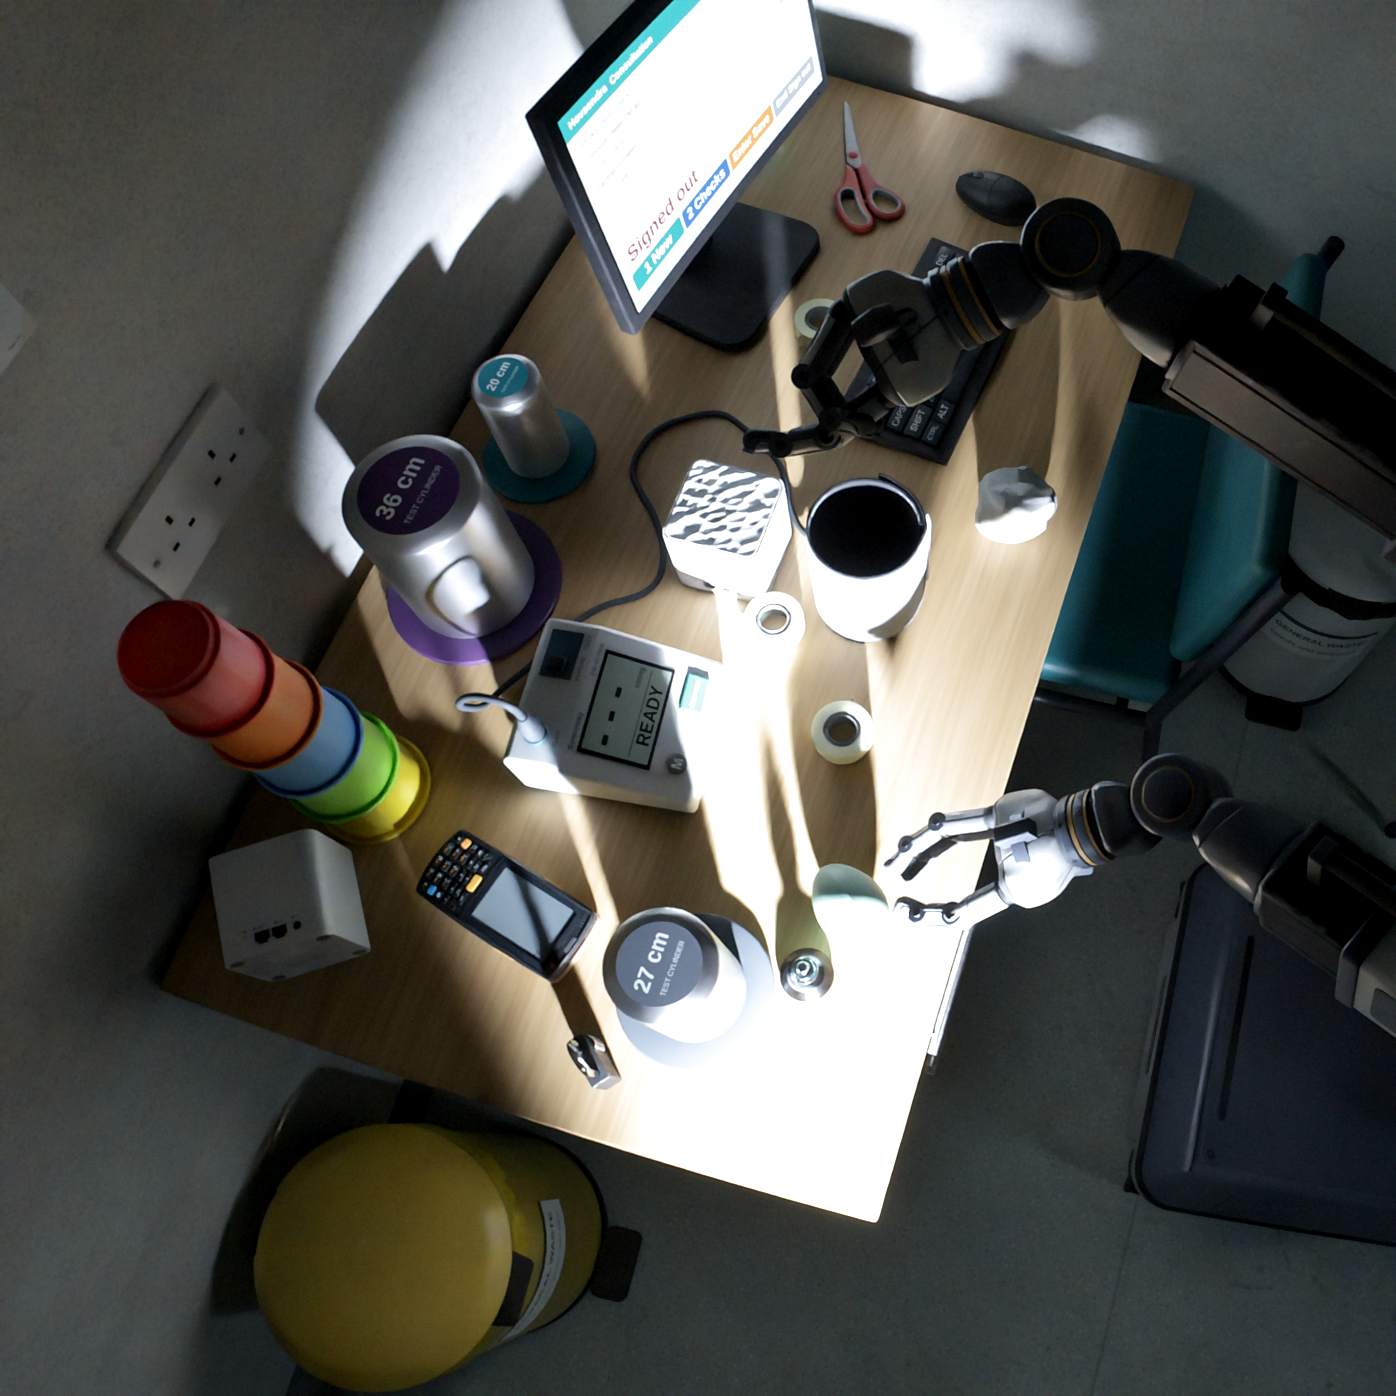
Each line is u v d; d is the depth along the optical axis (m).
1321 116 1.322
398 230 0.936
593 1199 1.457
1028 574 1.181
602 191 0.915
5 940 0.696
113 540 0.715
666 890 0.988
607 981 0.808
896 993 1.001
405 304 0.984
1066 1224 1.627
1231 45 1.260
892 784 1.070
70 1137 0.798
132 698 0.777
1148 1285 1.619
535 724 0.905
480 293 1.102
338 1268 1.028
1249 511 1.195
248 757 0.744
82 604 0.704
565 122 0.840
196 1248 1.002
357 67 0.810
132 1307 0.911
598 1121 0.905
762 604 1.086
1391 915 0.799
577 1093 0.909
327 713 0.796
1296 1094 1.514
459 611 0.970
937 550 1.168
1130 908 1.825
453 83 0.937
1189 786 0.874
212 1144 1.002
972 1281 1.569
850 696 1.092
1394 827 1.937
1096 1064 1.724
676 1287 1.478
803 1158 0.933
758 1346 1.474
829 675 1.095
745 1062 0.951
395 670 1.000
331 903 0.850
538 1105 0.898
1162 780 0.881
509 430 1.012
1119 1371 1.565
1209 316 0.759
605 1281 1.423
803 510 1.152
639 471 1.128
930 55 1.350
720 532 1.028
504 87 1.015
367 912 0.919
